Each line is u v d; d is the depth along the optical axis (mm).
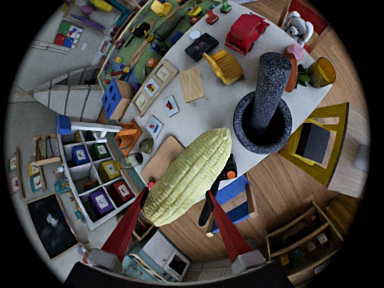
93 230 900
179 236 1237
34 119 799
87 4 452
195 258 1212
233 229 73
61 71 1029
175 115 402
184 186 106
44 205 550
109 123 1470
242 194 858
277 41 214
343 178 146
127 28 583
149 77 413
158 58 507
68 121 198
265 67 91
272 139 206
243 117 265
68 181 837
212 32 296
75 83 1331
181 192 108
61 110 1079
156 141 452
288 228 617
